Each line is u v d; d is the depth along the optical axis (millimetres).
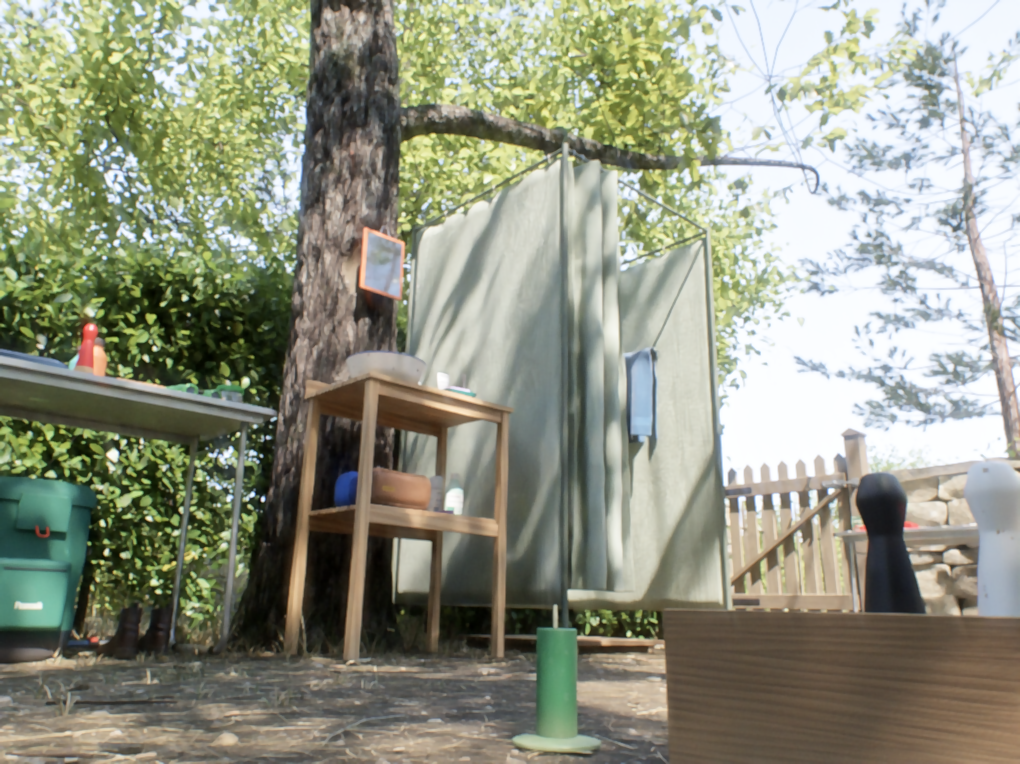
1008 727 476
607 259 3011
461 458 3126
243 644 2576
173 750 759
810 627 563
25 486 2040
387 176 3164
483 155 5514
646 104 4182
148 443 3114
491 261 3242
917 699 510
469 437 3123
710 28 4442
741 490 4799
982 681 489
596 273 2919
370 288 2905
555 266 2947
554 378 2824
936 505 4009
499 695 1326
